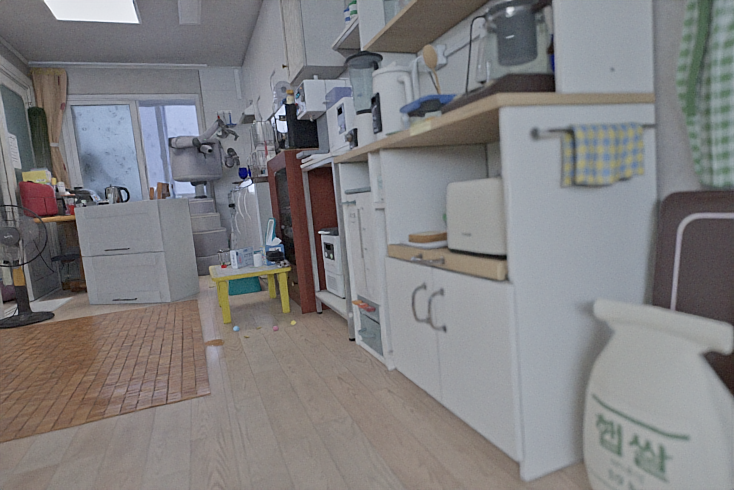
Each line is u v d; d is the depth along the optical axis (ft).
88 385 5.824
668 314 2.506
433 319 4.069
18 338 8.656
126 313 10.026
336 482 3.391
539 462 3.222
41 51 14.090
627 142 3.076
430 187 5.062
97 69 15.770
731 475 2.246
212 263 14.979
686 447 2.318
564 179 3.030
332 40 9.090
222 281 8.322
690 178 3.264
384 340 5.515
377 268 5.441
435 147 5.049
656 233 3.490
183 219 11.522
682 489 2.344
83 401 5.331
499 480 3.242
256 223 10.670
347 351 6.264
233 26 13.529
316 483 3.401
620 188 3.321
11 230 9.834
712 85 2.899
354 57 5.675
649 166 3.413
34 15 11.649
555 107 3.053
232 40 14.648
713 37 2.841
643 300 3.490
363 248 5.786
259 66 13.627
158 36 13.761
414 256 4.097
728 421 2.310
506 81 3.169
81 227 11.326
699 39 2.927
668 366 2.447
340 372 5.530
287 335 7.287
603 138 3.000
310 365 5.860
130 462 3.933
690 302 3.080
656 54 3.381
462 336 3.638
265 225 10.412
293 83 10.207
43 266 14.152
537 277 3.099
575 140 3.026
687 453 2.314
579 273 3.234
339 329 7.353
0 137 12.399
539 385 3.172
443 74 5.931
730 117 2.902
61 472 3.876
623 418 2.587
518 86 3.208
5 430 4.765
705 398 2.305
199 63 16.620
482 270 3.275
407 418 4.253
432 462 3.530
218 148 15.523
